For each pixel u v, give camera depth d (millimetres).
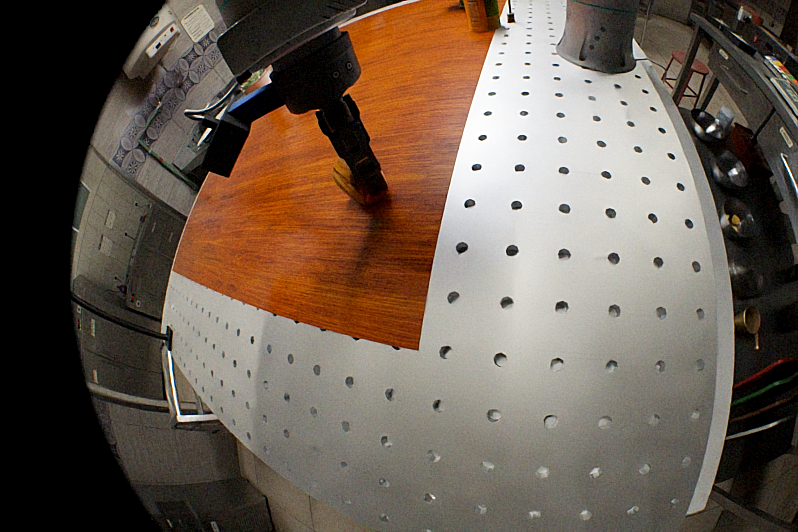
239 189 379
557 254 245
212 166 112
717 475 547
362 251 272
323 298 260
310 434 211
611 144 281
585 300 228
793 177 351
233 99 115
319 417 218
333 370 234
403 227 274
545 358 216
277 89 124
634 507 160
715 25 482
